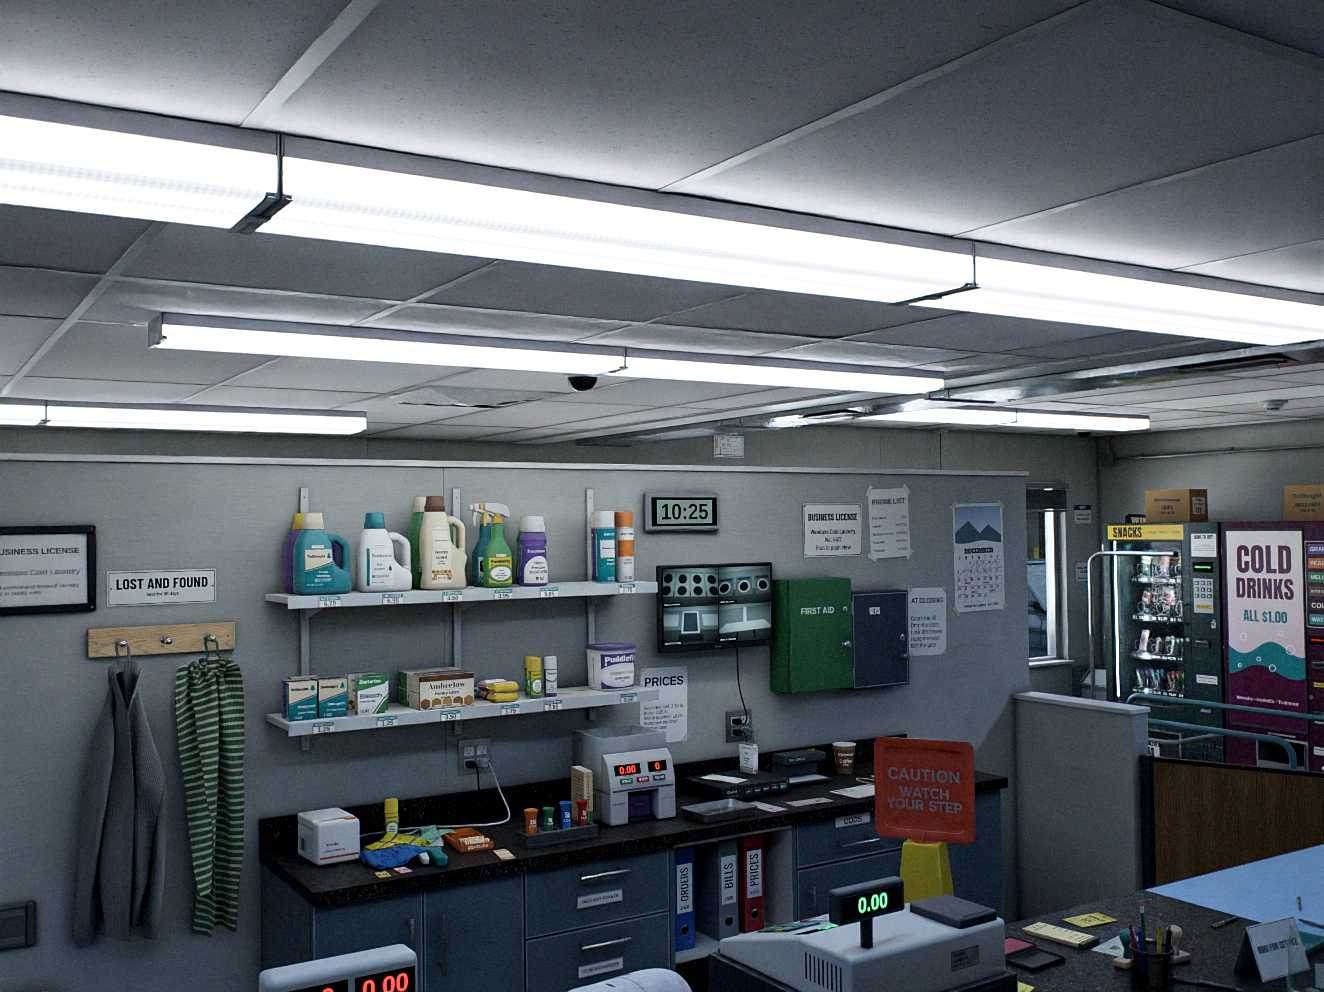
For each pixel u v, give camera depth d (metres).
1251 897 3.071
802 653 4.693
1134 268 2.465
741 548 4.720
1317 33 1.303
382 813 3.935
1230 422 8.706
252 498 3.769
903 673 5.025
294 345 3.021
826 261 2.054
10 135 1.422
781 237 2.005
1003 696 5.436
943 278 2.195
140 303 2.749
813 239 2.039
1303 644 7.660
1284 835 4.653
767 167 1.771
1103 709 5.061
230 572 3.728
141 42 1.284
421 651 4.037
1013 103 1.510
